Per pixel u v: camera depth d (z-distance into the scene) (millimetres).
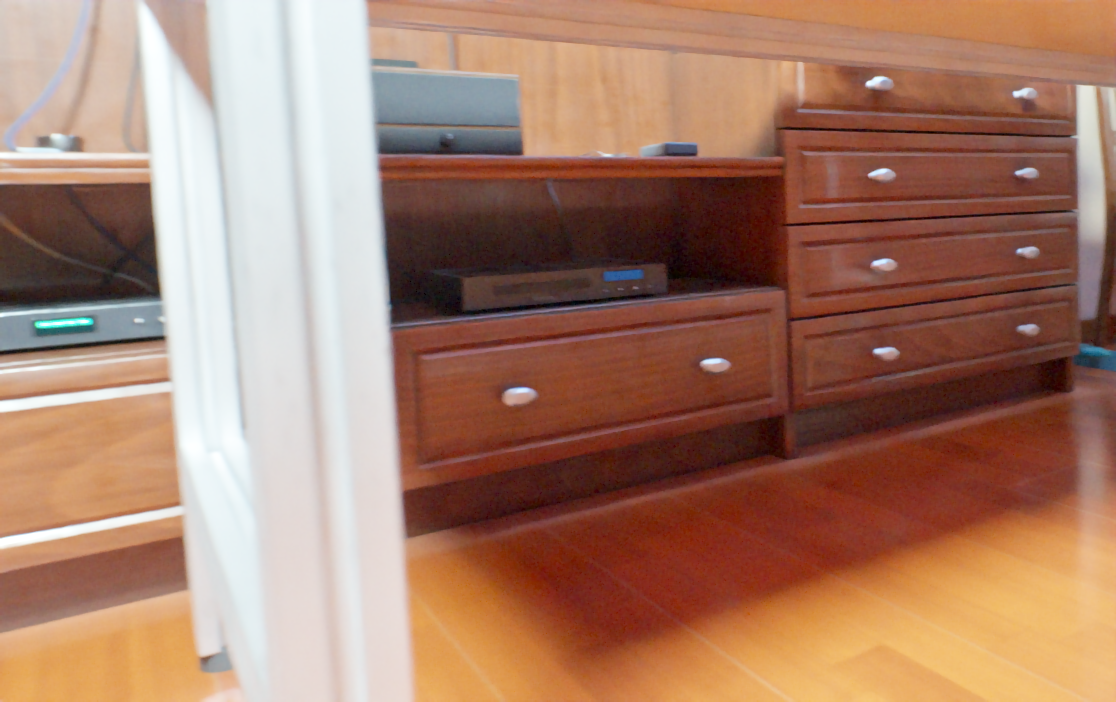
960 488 1405
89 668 916
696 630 966
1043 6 1232
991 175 1822
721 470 1528
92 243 1254
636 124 1739
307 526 374
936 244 1739
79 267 1247
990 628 954
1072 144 1975
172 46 862
